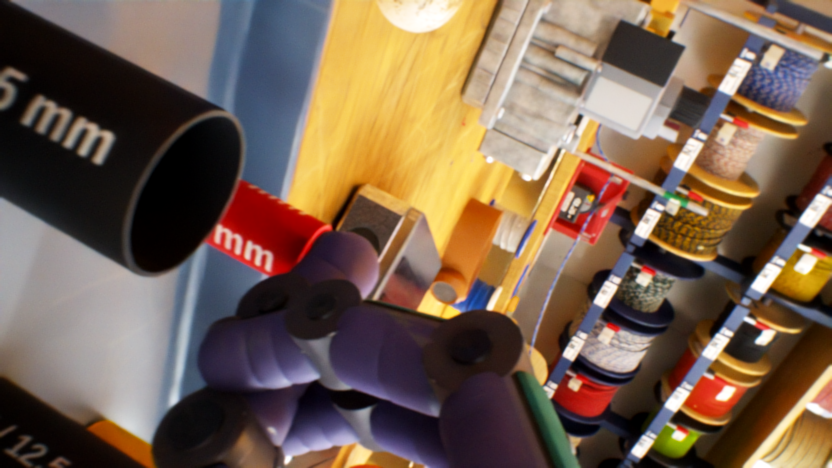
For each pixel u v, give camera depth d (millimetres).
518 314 2990
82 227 73
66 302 141
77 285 141
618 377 2647
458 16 305
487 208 585
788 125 2191
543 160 375
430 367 79
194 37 137
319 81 207
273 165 161
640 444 2592
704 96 358
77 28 109
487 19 353
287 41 146
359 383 88
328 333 89
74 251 135
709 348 2344
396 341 84
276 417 97
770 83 2042
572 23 349
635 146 2531
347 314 90
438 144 387
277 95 153
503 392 74
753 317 2286
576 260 2792
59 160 71
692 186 2222
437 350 81
